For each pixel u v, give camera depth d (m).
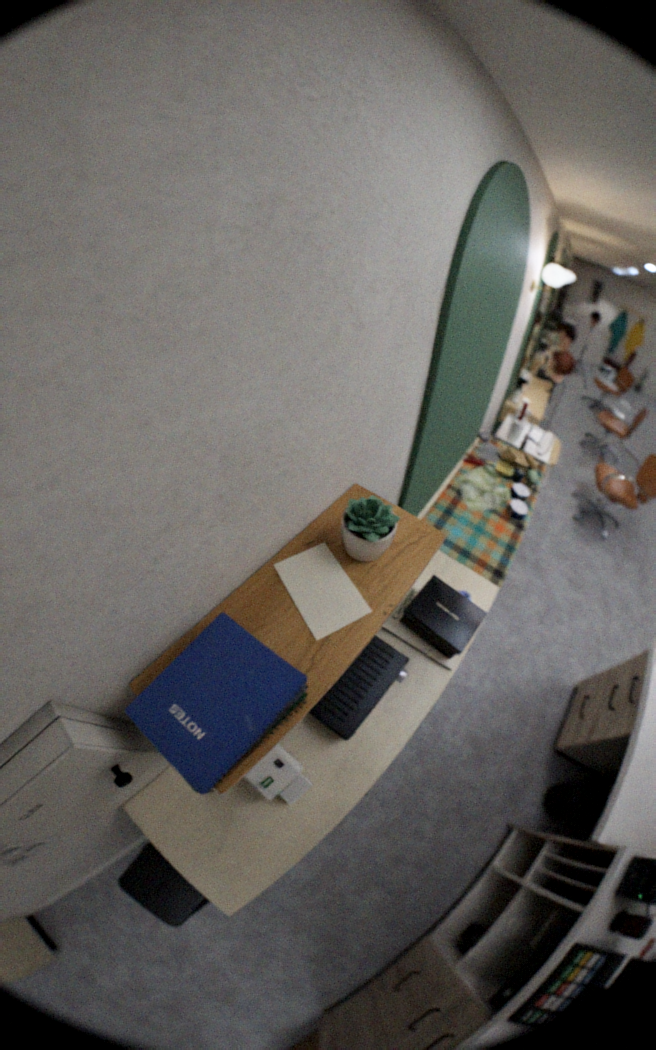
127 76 0.051
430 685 0.810
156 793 0.608
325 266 0.273
